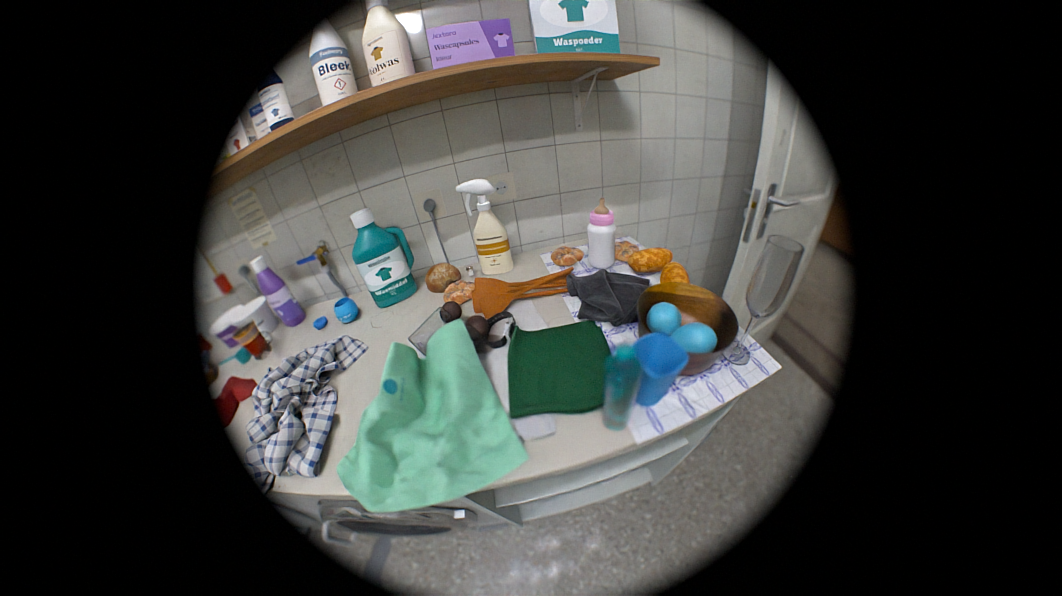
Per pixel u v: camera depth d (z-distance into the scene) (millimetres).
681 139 710
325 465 285
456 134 606
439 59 380
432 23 432
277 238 619
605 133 672
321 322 594
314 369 411
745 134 722
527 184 722
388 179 629
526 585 596
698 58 556
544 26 397
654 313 382
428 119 568
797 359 1082
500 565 664
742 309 864
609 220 561
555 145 671
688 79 596
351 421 355
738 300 795
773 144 461
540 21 391
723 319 350
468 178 679
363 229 538
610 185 768
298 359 442
